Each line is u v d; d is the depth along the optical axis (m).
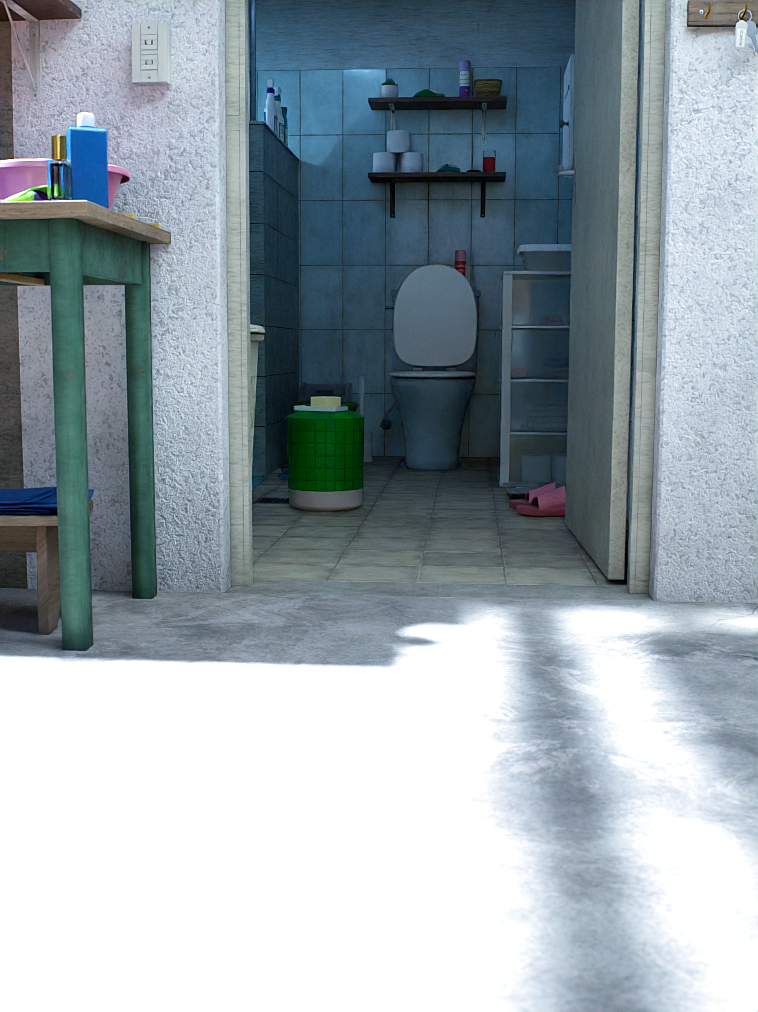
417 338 5.200
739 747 1.514
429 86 5.325
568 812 1.301
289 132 5.397
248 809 1.306
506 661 1.934
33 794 1.343
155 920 1.048
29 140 2.369
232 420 2.486
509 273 4.281
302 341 5.521
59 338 1.917
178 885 1.118
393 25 5.306
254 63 4.501
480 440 5.521
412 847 1.208
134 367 2.337
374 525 3.413
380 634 2.113
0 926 1.032
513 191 5.359
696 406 2.342
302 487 3.679
